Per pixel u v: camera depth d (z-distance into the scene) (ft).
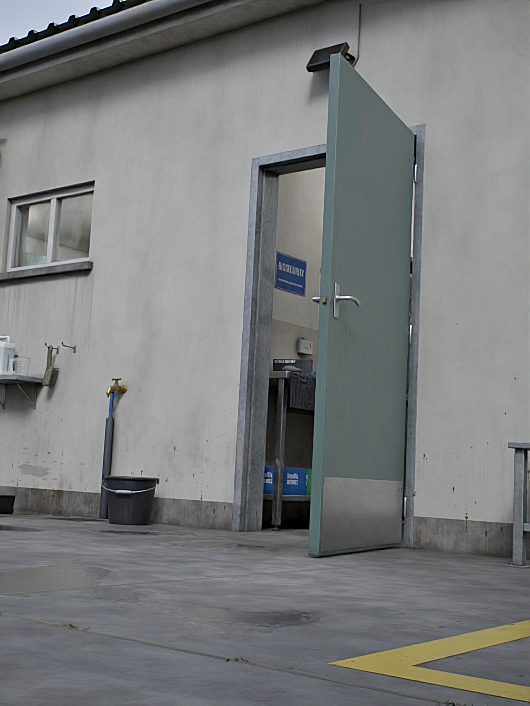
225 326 17.871
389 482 14.529
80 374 20.105
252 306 17.602
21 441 20.968
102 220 20.330
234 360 17.631
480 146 15.170
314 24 17.544
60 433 20.237
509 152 14.854
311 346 21.064
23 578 8.378
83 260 20.726
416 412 15.230
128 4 19.493
